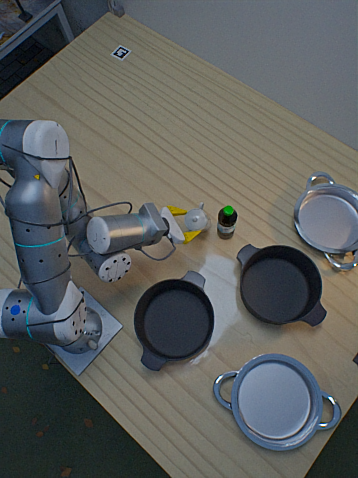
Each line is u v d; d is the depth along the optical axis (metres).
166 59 1.600
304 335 1.150
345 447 1.814
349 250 1.175
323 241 1.245
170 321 1.188
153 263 1.270
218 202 1.336
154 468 1.840
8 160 0.684
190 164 1.402
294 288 1.198
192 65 1.577
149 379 1.136
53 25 2.545
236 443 1.056
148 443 1.072
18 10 2.084
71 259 1.298
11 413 1.981
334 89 1.226
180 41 1.598
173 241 1.041
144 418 1.097
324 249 1.182
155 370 1.043
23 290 0.839
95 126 1.498
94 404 1.969
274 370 1.111
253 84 1.488
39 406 1.984
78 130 1.497
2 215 1.381
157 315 1.198
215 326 1.179
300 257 1.155
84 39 1.682
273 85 1.413
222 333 1.170
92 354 1.162
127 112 1.512
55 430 1.936
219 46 1.453
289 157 1.382
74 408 1.968
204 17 1.386
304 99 1.356
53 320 0.785
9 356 2.092
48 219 0.714
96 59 1.631
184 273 1.249
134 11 1.659
